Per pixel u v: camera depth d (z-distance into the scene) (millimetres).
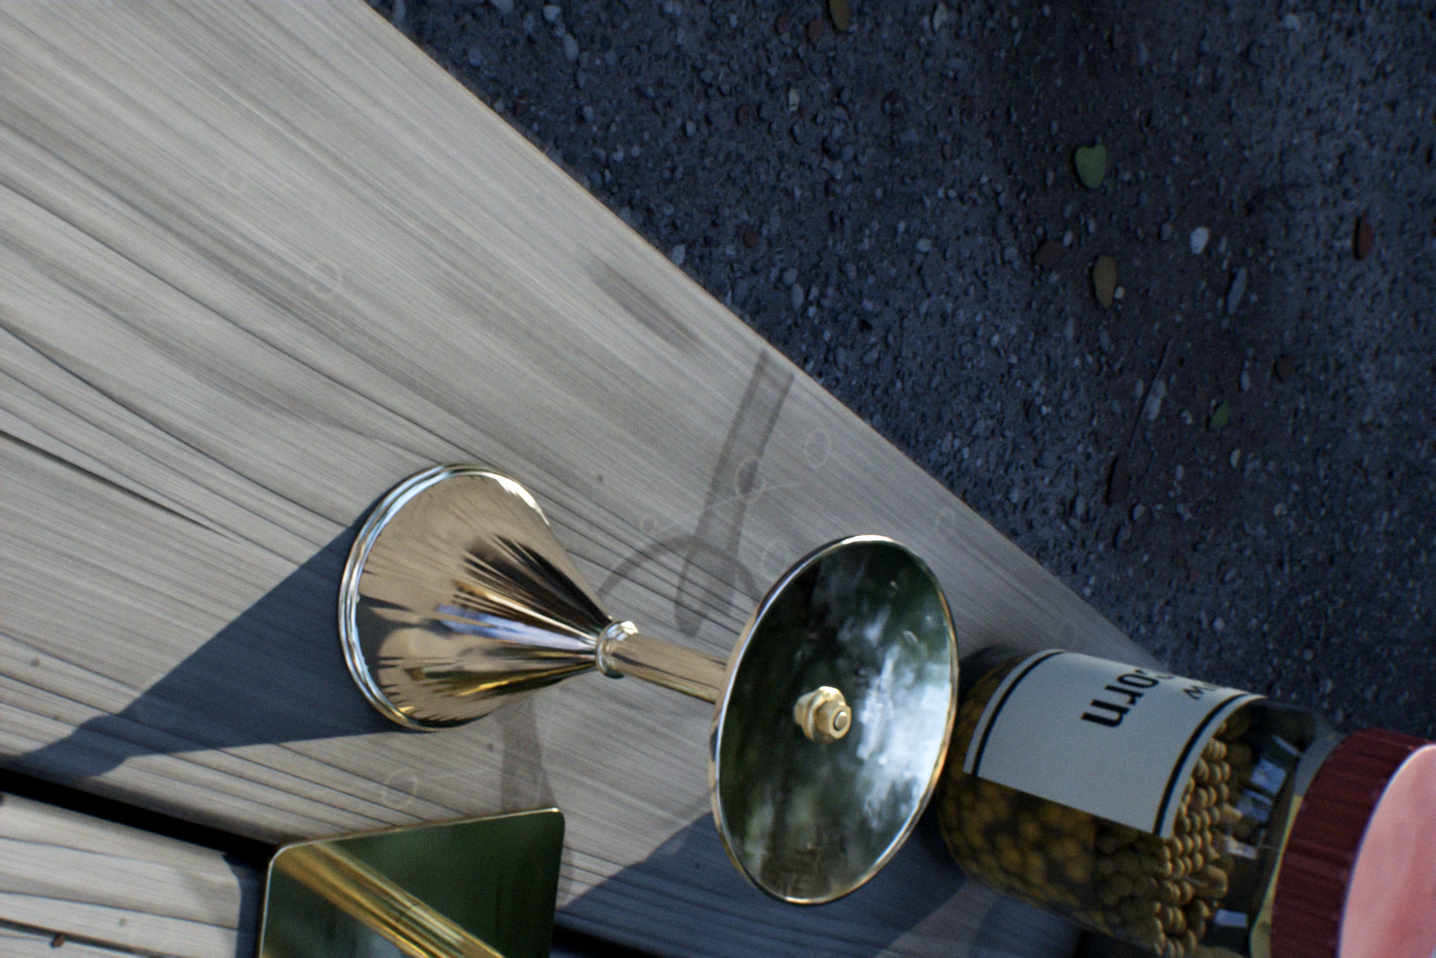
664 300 327
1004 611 443
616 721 340
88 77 234
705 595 353
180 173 247
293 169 261
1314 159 2165
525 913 326
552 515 315
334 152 266
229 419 260
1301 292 2204
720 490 350
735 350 345
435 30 1133
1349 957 340
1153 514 2024
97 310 241
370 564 280
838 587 215
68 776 254
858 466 384
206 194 251
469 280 290
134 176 242
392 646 279
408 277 280
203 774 269
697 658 240
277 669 276
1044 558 1862
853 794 228
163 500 255
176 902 270
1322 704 2543
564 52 1219
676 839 361
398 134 274
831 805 225
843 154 1465
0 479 236
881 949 429
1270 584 2313
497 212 292
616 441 324
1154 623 2073
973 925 461
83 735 252
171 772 265
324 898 288
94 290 241
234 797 274
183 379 253
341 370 274
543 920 330
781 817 216
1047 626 461
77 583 247
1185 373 2013
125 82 238
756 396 353
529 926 327
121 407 247
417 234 280
